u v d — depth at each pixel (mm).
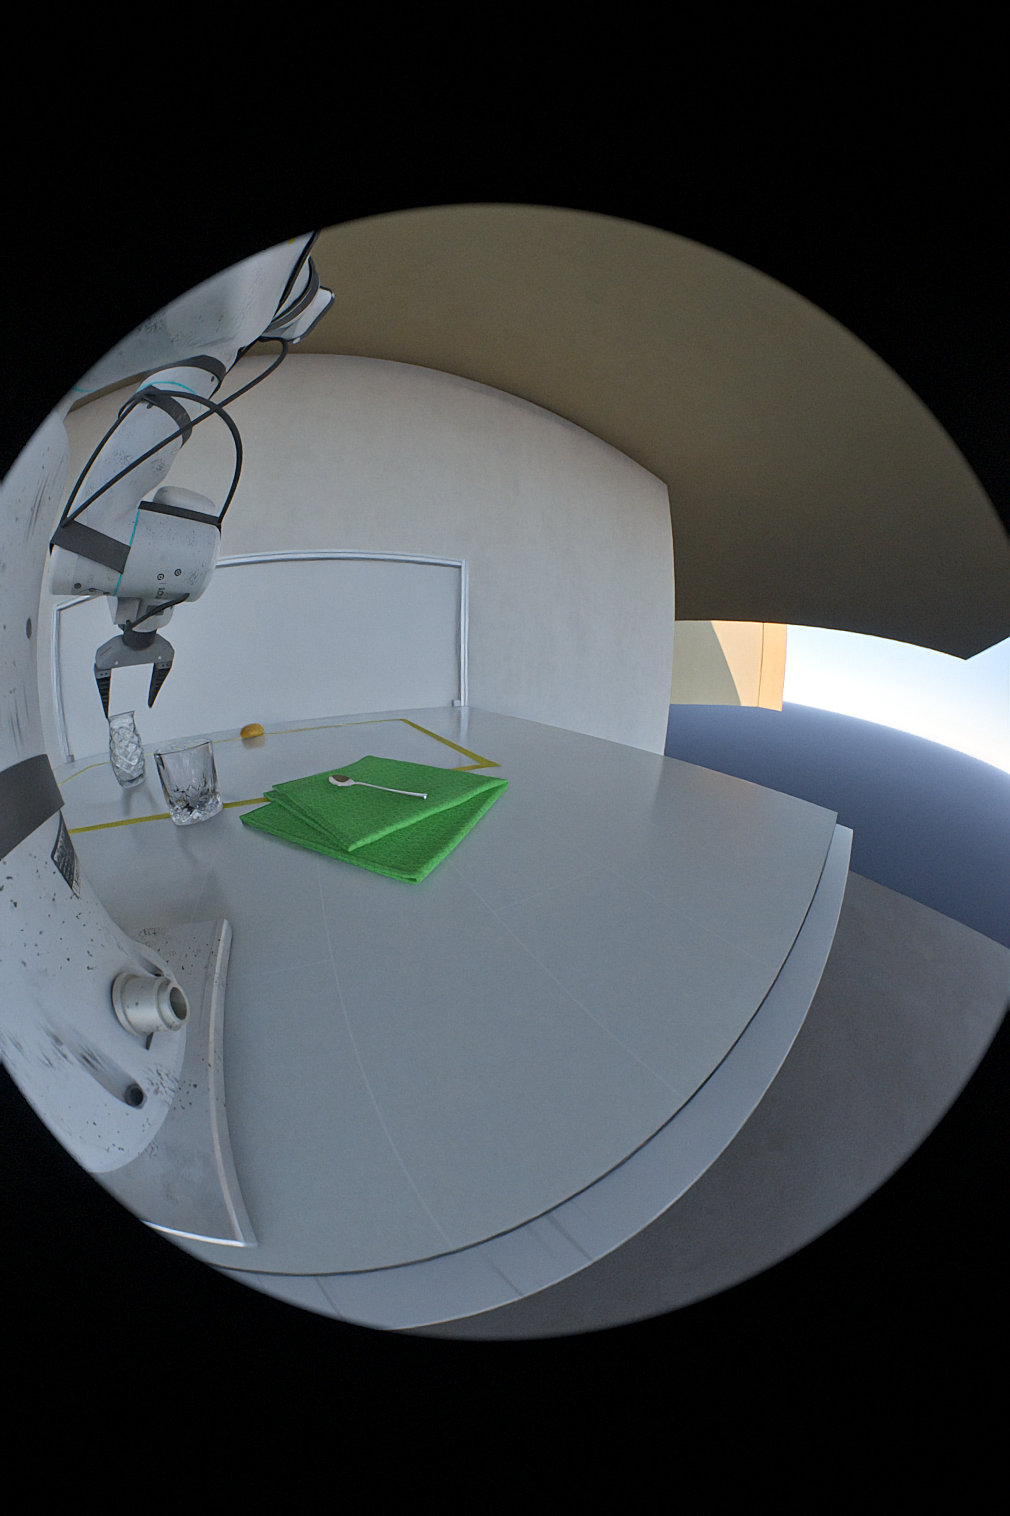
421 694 1289
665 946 168
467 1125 78
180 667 788
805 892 187
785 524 1862
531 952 173
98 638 552
